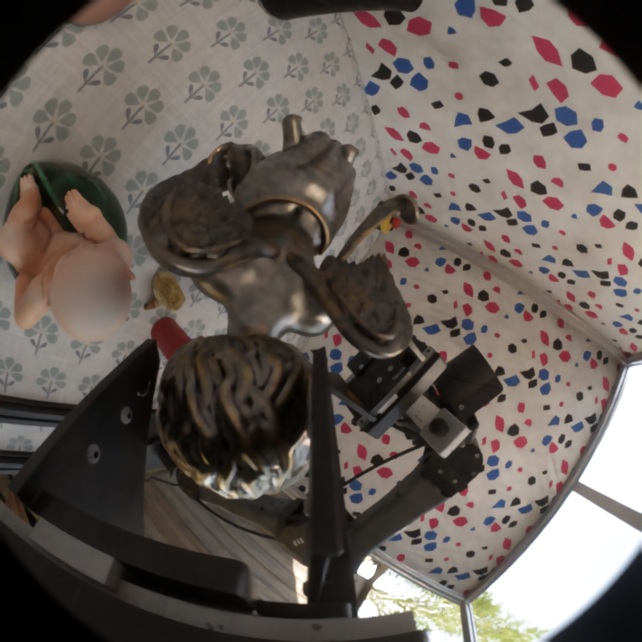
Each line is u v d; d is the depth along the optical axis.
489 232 0.652
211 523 1.782
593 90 0.157
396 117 0.494
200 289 0.128
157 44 0.166
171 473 0.454
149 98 0.209
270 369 0.096
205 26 0.187
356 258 0.884
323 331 0.151
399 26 0.267
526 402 0.645
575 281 0.525
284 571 1.661
